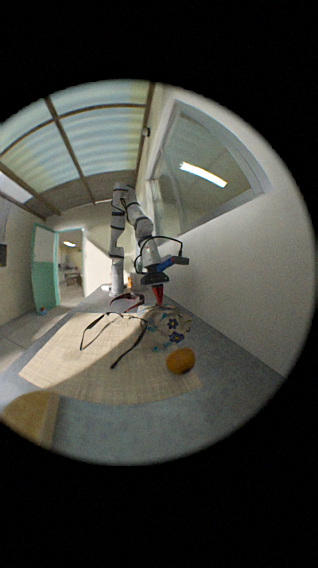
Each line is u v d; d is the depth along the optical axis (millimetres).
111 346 208
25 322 1246
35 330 1129
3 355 412
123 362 158
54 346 175
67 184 1373
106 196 2096
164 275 380
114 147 798
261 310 86
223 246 210
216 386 58
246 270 138
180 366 102
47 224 2271
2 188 615
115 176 1448
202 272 317
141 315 341
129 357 172
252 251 116
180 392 75
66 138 429
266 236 73
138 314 362
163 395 77
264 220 67
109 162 1079
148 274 342
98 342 220
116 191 440
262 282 92
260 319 83
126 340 232
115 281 682
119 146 784
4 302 1062
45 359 128
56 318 1667
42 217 2056
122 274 696
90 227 2326
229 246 187
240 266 156
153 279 345
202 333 213
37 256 1691
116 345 212
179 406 52
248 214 104
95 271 2402
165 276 382
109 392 89
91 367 139
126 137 629
